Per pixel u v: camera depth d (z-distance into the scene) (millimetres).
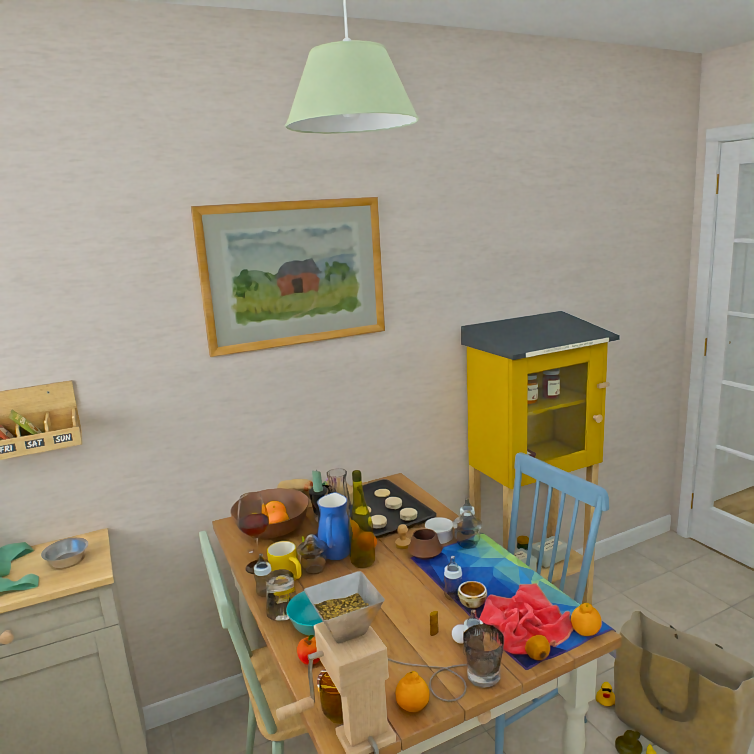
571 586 2862
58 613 1667
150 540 2040
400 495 2216
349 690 1117
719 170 2720
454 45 2153
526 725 2099
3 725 1661
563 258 2574
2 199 1654
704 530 3103
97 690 1762
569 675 1467
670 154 2727
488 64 2228
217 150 1878
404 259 2243
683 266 2916
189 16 1763
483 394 2364
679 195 2806
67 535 1917
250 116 1899
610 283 2724
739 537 2924
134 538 2015
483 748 2018
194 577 2138
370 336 2247
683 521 3195
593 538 1898
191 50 1785
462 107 2218
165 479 2020
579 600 1946
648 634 2103
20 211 1679
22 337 1747
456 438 2521
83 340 1822
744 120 2570
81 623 1694
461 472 2570
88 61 1675
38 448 1713
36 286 1736
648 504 3175
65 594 1638
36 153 1667
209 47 1805
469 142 2261
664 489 3209
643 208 2721
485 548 1840
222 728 2159
